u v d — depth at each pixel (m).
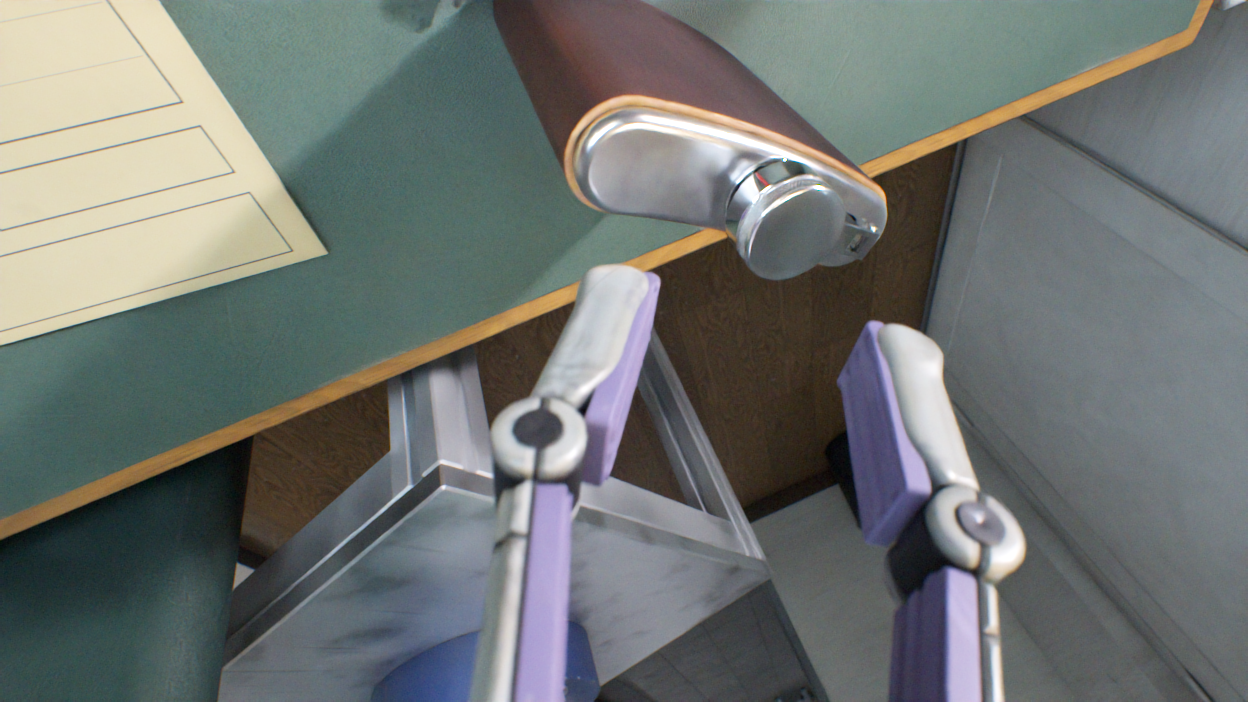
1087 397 1.297
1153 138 0.865
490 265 0.257
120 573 0.291
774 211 0.123
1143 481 1.240
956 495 0.076
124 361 0.230
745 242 0.128
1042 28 0.272
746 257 0.131
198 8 0.164
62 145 0.174
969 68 0.273
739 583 0.555
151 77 0.170
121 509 0.317
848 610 2.050
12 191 0.177
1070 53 0.288
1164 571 1.289
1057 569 1.581
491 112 0.212
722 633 3.544
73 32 0.158
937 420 0.087
